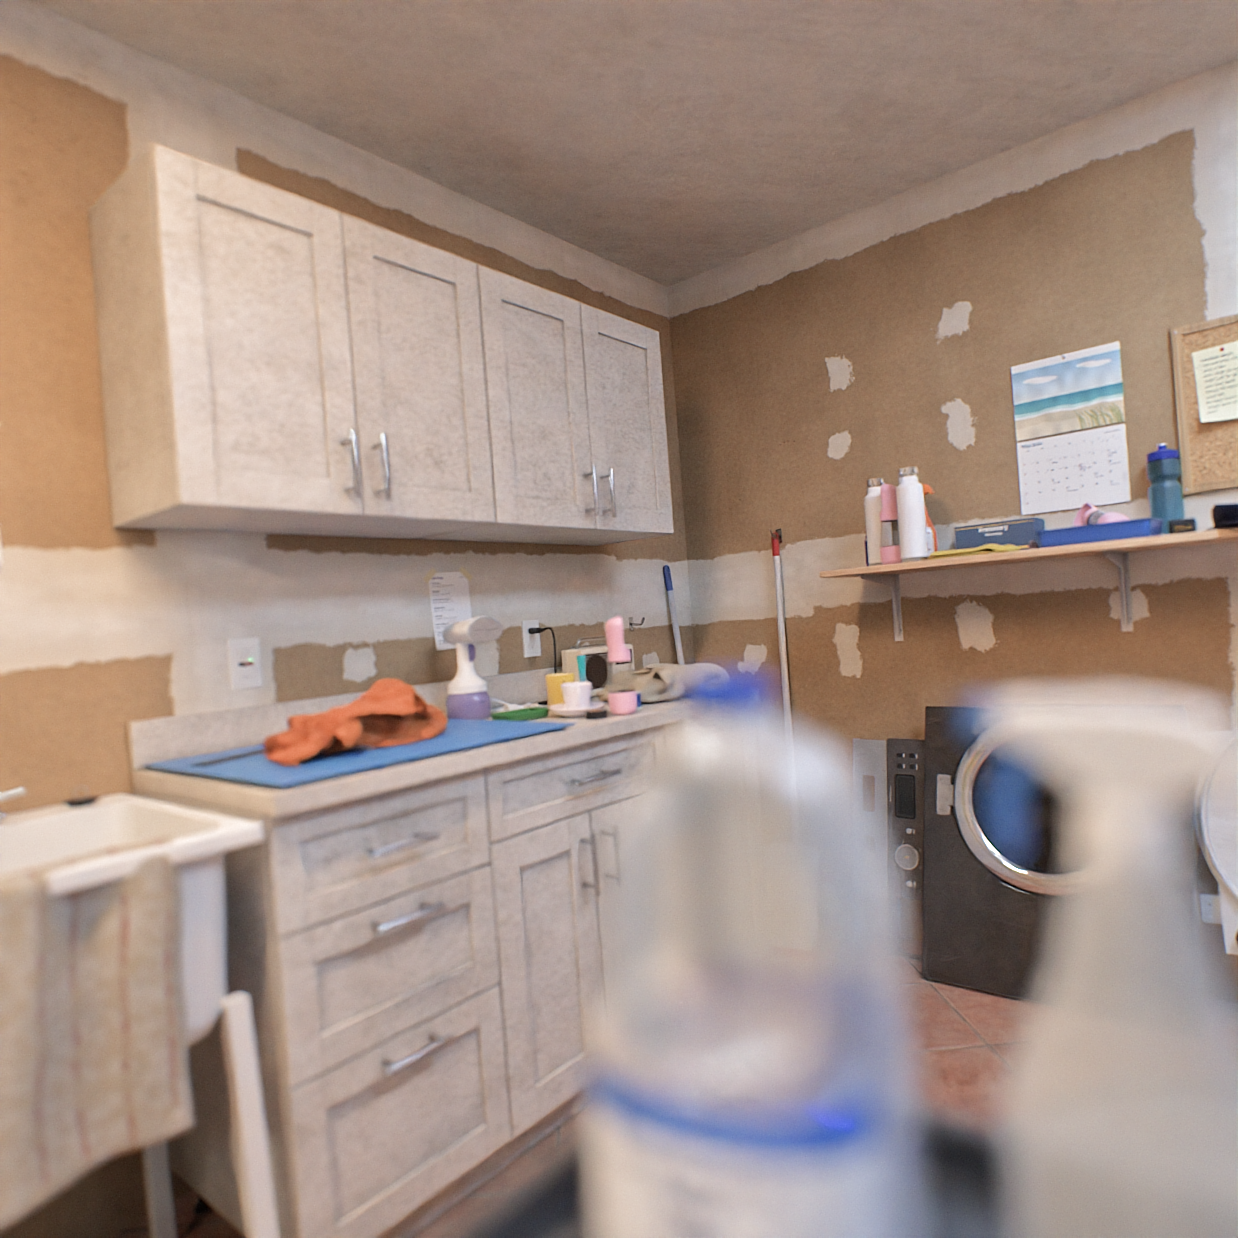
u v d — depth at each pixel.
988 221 2.455
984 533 2.388
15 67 1.581
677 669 2.328
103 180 1.689
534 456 2.155
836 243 2.764
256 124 1.951
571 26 1.783
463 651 2.163
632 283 3.050
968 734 0.356
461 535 2.236
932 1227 0.418
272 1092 1.337
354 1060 1.392
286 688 1.932
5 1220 0.988
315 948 1.349
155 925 1.138
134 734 1.660
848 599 2.801
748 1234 0.339
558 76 1.942
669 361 3.206
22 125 1.585
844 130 2.249
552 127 2.138
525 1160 1.735
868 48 1.924
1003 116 2.238
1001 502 2.471
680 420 3.211
